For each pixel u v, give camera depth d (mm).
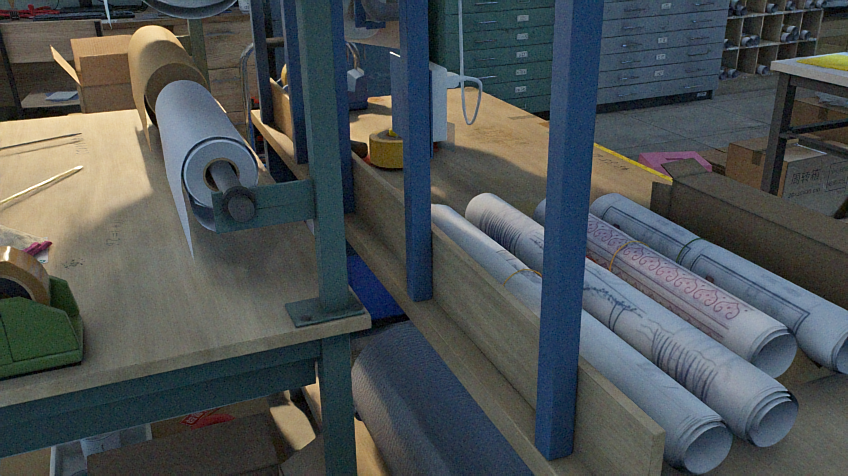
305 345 944
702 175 1142
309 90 824
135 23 3655
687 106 5043
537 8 4457
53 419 903
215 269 1055
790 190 3078
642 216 993
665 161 3212
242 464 1323
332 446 1007
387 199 1072
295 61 1397
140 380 881
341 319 922
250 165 964
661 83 4967
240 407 1786
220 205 839
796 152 3120
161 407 949
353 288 2166
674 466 617
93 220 1228
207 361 872
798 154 3096
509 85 4569
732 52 5226
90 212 1260
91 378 829
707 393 677
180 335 896
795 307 779
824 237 929
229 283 1016
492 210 1034
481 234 951
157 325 918
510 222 992
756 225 1001
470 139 1604
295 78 1408
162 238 1157
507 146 1554
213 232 1174
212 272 1047
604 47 4715
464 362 832
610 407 621
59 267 1071
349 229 1180
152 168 1465
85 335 900
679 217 1130
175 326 915
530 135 1622
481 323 836
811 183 3116
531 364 740
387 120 1755
